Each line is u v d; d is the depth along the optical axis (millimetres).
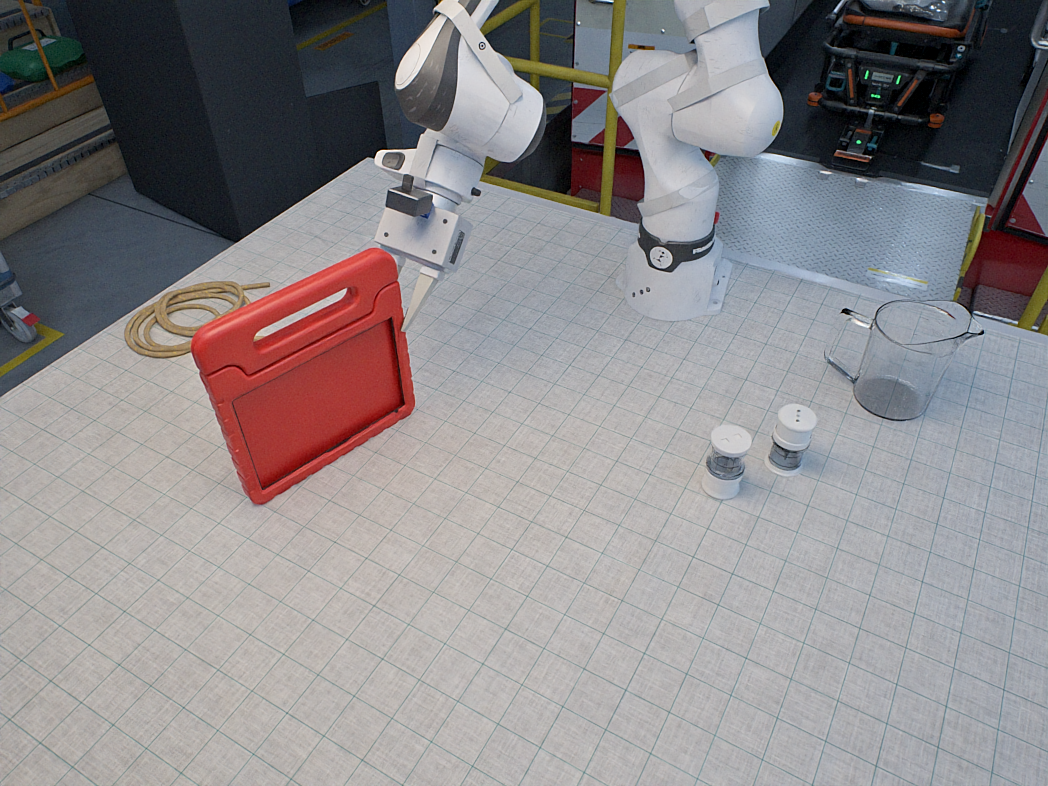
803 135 3654
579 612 923
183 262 2949
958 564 965
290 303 912
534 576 960
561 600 935
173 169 3008
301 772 795
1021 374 1214
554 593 942
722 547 987
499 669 873
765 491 1052
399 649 892
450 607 930
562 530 1009
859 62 4281
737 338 1285
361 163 1739
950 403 1170
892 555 976
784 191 3282
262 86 2774
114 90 2957
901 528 1006
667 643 893
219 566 975
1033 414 1151
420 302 1044
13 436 1142
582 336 1293
